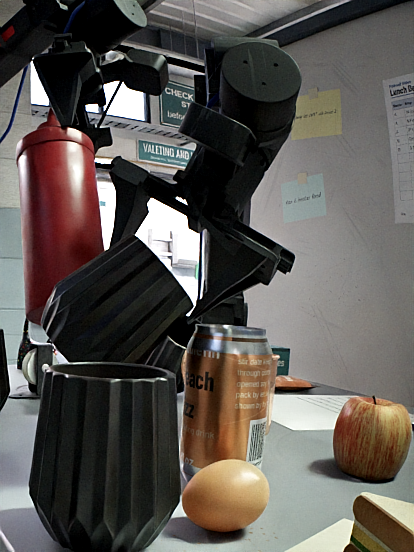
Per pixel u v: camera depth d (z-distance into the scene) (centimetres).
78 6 50.7
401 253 77.5
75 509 28.5
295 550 29.5
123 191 41.8
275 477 42.8
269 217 110.0
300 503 37.0
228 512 30.9
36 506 31.5
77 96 48.4
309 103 90.8
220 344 37.0
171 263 581.6
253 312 119.8
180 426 60.1
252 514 30.9
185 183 40.1
